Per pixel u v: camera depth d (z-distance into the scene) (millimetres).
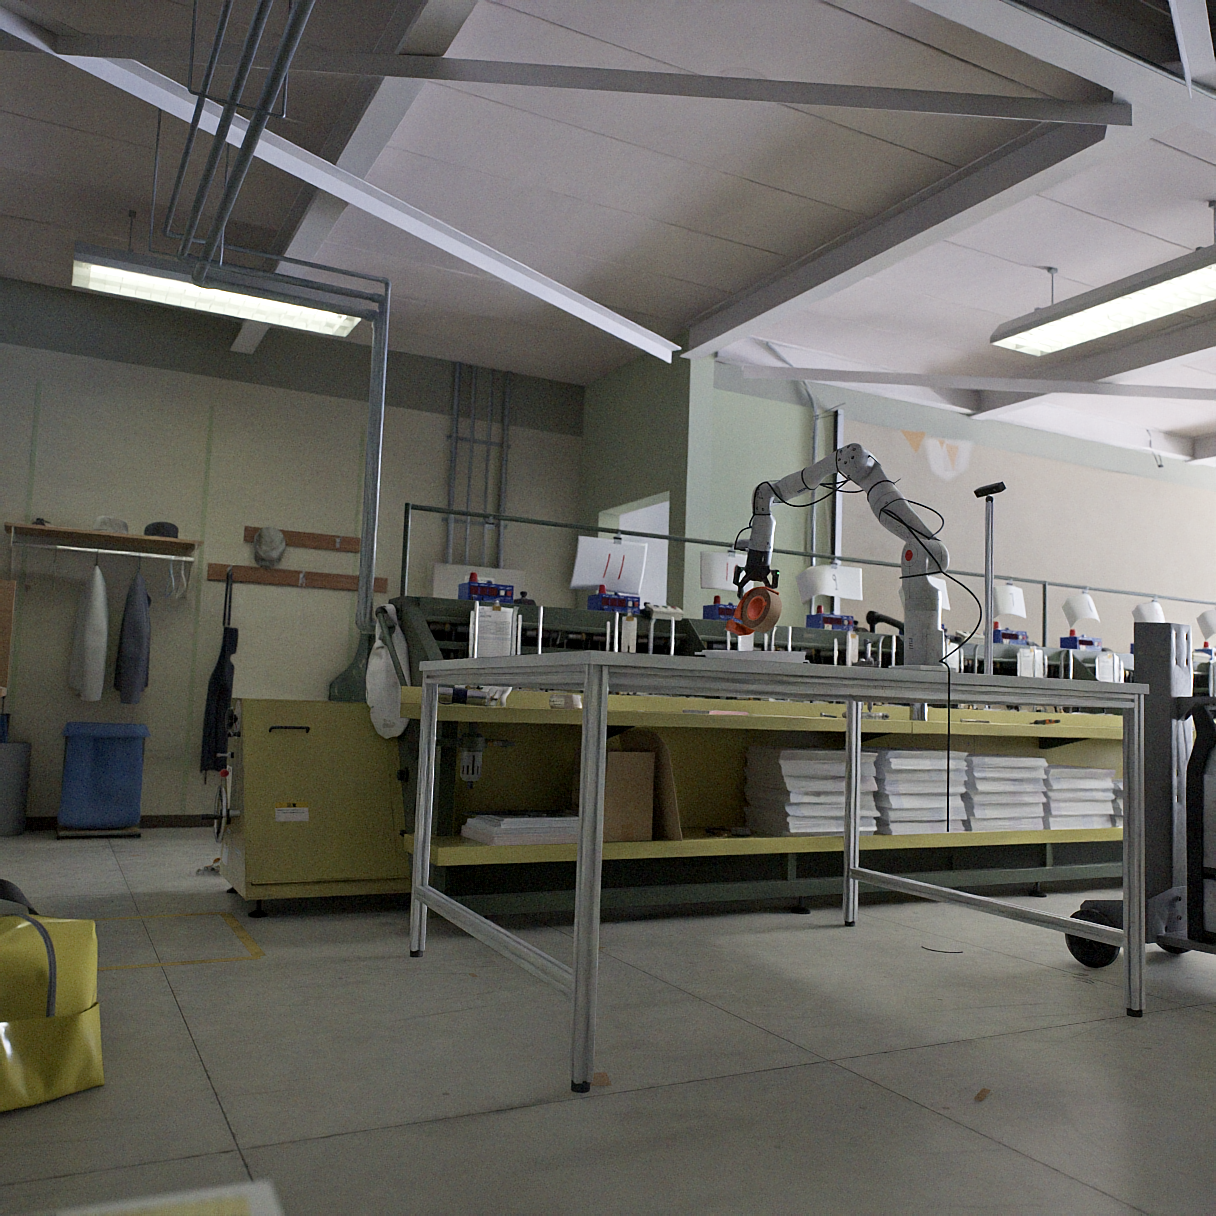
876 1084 2364
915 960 3571
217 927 3676
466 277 5758
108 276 5045
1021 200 4274
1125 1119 2211
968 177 4458
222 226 3828
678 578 6318
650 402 6777
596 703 2315
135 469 6253
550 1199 1761
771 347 6564
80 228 5320
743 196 4731
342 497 6803
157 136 4068
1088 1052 2649
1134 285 4739
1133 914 3002
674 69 3806
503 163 4519
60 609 6030
